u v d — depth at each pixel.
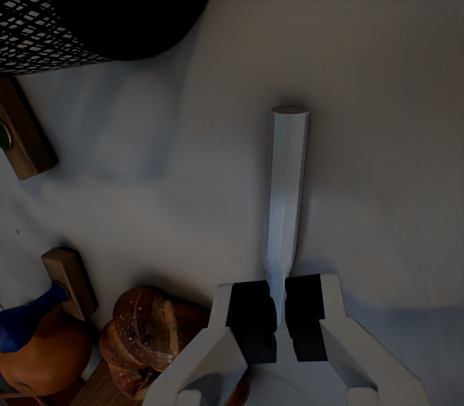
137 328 0.177
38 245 0.259
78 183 0.196
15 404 0.428
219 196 0.149
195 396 0.068
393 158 0.107
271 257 0.133
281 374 0.186
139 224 0.185
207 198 0.153
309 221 0.133
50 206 0.223
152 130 0.150
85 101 0.162
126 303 0.188
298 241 0.140
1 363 0.233
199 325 0.175
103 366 0.277
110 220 0.197
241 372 0.089
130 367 0.201
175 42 0.122
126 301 0.189
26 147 0.179
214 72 0.123
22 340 0.198
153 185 0.166
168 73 0.133
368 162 0.112
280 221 0.124
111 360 0.205
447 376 0.134
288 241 0.129
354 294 0.138
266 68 0.114
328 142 0.115
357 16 0.094
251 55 0.114
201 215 0.160
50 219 0.231
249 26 0.110
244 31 0.111
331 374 0.167
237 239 0.156
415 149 0.103
